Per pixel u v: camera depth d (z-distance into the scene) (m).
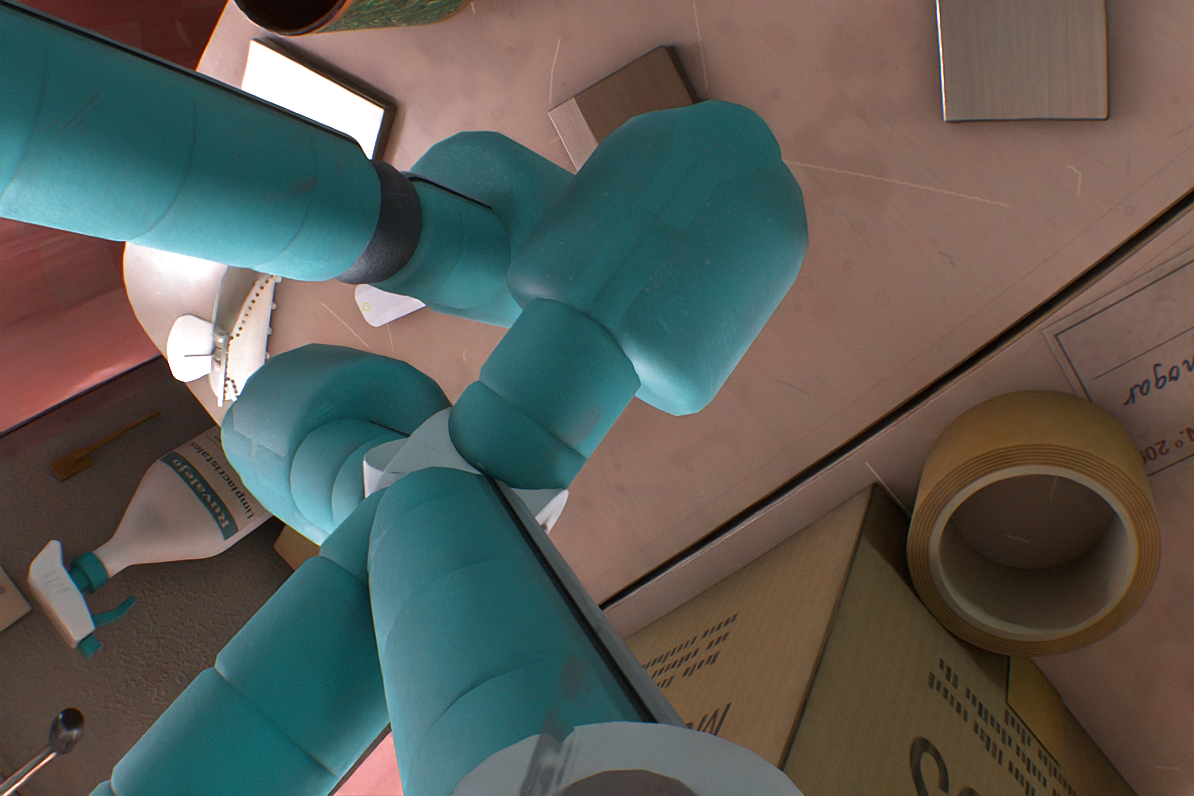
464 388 0.451
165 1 0.918
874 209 0.322
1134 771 0.366
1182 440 0.298
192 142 0.057
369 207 0.074
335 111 0.403
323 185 0.068
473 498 0.062
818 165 0.325
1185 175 0.263
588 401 0.070
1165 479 0.308
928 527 0.314
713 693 0.310
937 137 0.300
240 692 0.057
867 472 0.369
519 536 0.056
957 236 0.311
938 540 0.315
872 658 0.284
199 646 0.717
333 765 0.059
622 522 0.441
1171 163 0.264
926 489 0.313
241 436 0.095
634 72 0.332
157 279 0.536
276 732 0.056
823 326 0.351
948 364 0.333
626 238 0.070
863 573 0.314
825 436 0.371
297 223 0.067
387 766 0.598
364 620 0.061
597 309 0.070
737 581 0.402
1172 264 0.276
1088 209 0.284
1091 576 0.318
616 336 0.070
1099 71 0.256
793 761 0.230
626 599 0.463
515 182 0.096
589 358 0.069
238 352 0.474
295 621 0.061
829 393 0.362
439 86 0.384
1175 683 0.338
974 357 0.338
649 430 0.410
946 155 0.301
